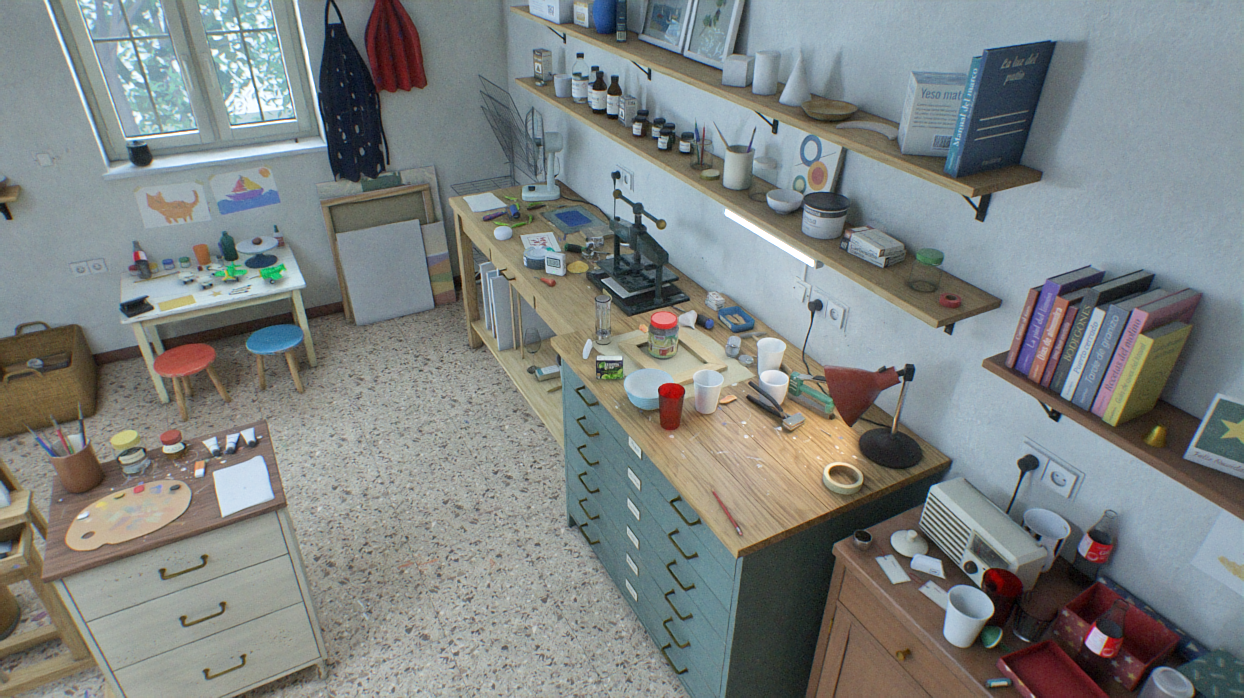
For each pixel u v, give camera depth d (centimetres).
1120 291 151.7
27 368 380.3
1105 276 164.1
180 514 207.4
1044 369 162.3
